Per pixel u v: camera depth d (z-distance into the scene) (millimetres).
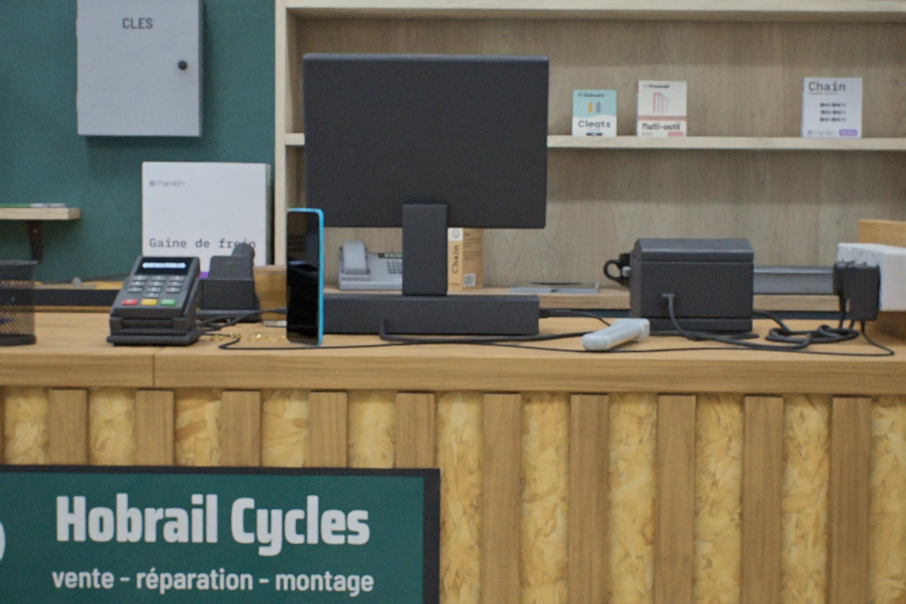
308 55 2435
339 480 2162
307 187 2482
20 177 4147
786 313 3793
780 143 3852
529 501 2182
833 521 2161
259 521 2167
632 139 3856
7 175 4147
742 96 4105
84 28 4054
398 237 4136
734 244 2517
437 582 2169
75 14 4122
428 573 2169
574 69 4107
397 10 3908
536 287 3831
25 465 2167
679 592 2169
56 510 2169
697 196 4121
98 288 3840
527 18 4066
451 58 2428
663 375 2150
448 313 2434
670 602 2170
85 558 2173
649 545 2183
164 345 2257
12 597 2177
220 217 3996
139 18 4051
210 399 2179
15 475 2167
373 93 2442
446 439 2178
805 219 4121
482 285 4015
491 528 2167
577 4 3840
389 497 2163
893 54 4094
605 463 2160
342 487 2163
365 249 4029
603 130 3957
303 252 2272
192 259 2361
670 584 2168
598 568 2168
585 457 2160
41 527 2171
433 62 2428
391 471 2161
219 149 4137
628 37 4100
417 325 2436
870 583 2182
